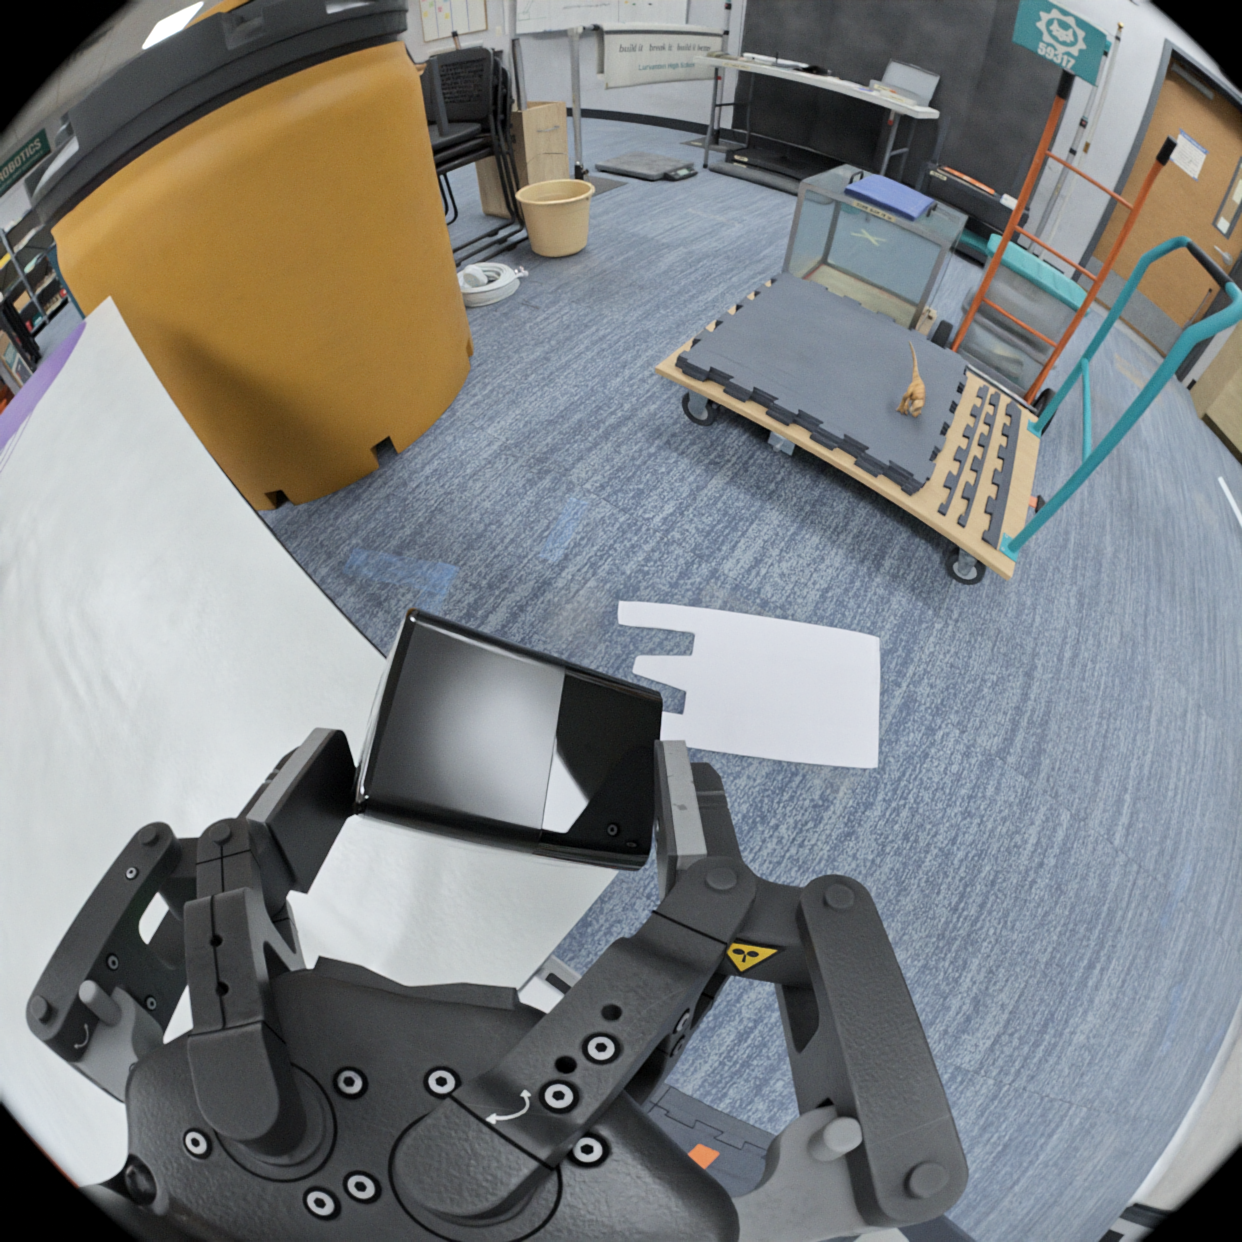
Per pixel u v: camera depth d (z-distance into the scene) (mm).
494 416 1291
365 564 1094
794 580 1095
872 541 1146
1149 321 1863
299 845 89
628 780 114
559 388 1339
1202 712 950
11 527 232
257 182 499
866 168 2338
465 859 164
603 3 1918
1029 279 1039
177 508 229
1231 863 728
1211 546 1243
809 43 1606
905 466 982
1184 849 782
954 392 1111
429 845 165
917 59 1355
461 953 149
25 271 1790
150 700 180
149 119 250
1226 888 696
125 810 155
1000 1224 367
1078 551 1170
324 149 545
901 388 1097
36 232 1573
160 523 225
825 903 70
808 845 864
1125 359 1786
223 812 163
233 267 596
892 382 1104
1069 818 858
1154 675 1005
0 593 202
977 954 751
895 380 1109
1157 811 840
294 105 433
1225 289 306
